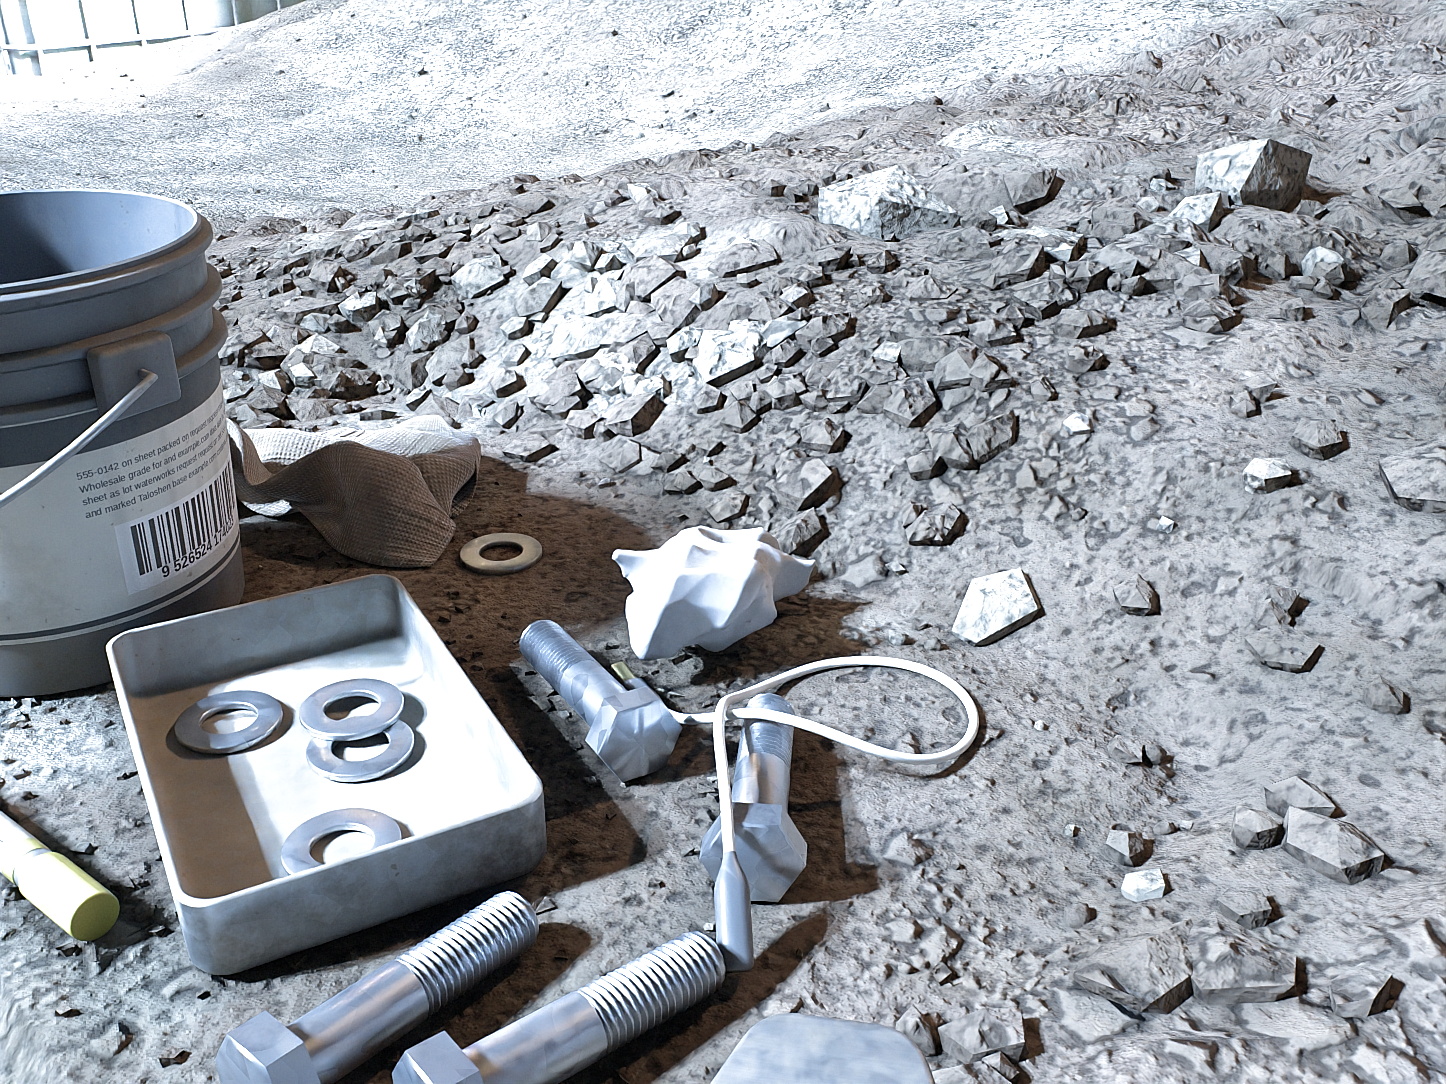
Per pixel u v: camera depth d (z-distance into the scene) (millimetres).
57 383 556
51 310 543
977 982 465
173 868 461
